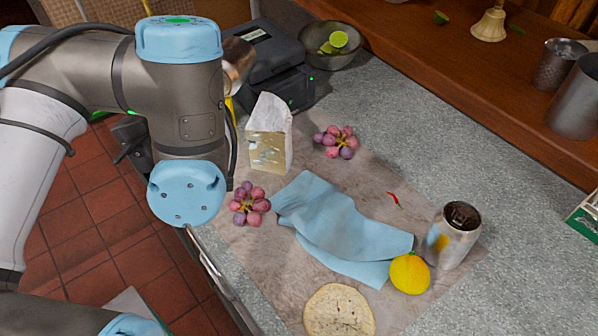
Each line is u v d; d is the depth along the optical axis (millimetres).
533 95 802
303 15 1156
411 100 879
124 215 1762
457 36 942
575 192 713
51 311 228
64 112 293
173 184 307
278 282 608
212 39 283
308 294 595
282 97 785
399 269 567
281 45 776
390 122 835
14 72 289
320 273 616
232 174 385
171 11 2169
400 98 884
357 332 548
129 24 2072
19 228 270
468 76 844
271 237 658
